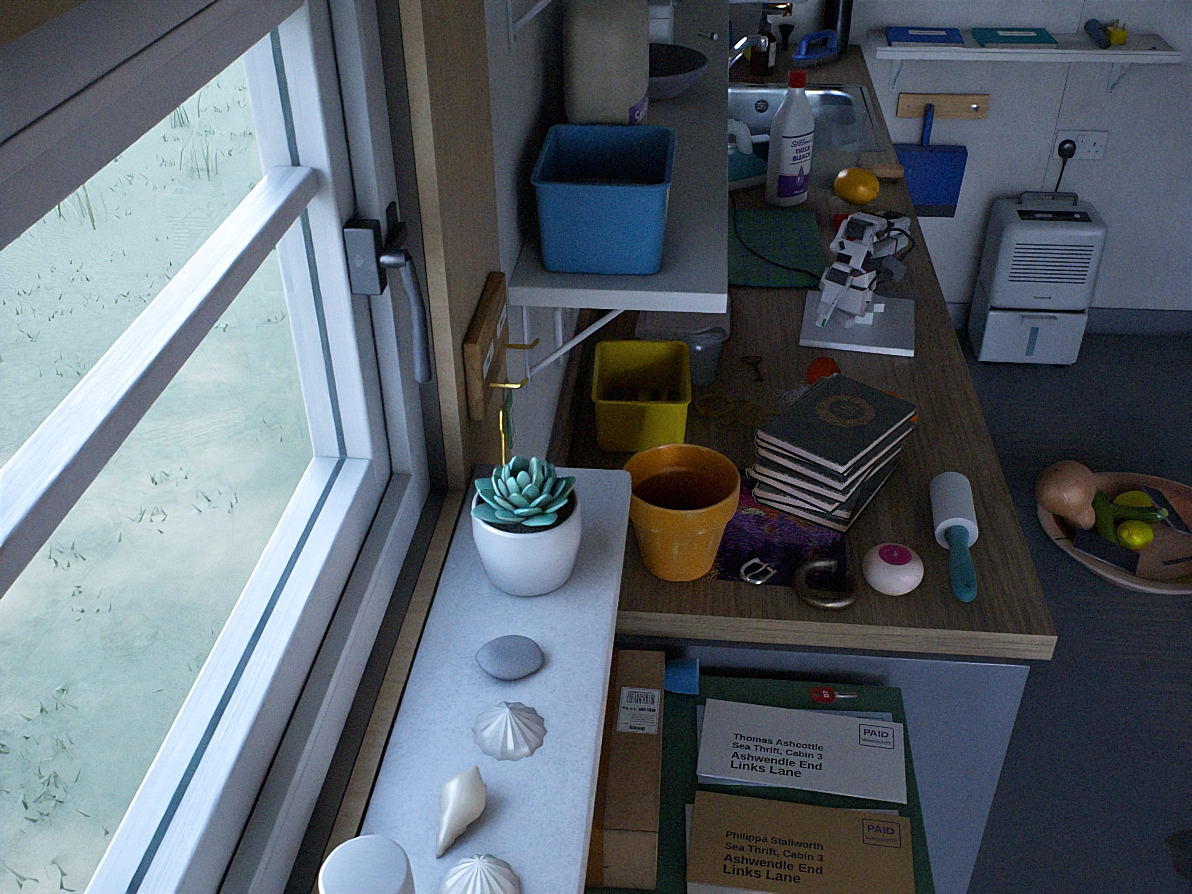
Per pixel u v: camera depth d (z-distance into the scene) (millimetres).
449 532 943
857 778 1228
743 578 1402
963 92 3400
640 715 1189
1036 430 3325
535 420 1407
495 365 1029
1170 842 2172
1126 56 3104
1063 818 2217
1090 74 3340
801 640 1366
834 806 1205
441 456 974
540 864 683
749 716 1301
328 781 735
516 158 1176
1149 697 2473
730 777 1230
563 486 857
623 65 1246
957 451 1635
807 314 1950
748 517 1512
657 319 1919
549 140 1215
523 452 1320
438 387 935
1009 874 2116
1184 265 3640
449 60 857
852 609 1365
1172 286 3683
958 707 1388
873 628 1345
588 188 1114
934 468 1601
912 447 1644
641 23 1252
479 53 967
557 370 1606
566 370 1706
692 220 1290
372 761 748
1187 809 2234
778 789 1223
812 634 1359
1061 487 2745
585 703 788
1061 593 2747
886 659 1355
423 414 952
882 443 1513
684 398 1629
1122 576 2665
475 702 790
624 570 1426
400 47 783
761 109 3055
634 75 1263
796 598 1381
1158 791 2269
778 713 1304
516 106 1162
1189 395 3477
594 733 768
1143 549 2816
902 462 1614
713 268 1188
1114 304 3736
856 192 2329
